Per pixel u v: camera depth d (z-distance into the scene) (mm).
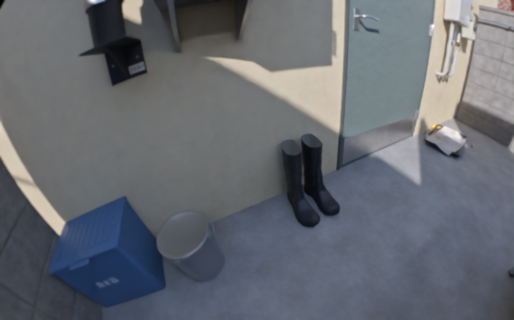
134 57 447
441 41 1374
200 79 649
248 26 637
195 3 463
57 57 238
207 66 638
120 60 386
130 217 629
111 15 249
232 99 771
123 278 504
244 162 965
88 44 308
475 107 2020
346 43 912
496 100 1728
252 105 838
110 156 543
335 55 929
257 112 870
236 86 751
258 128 916
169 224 693
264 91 835
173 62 552
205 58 617
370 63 1084
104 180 556
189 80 625
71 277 332
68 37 238
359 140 1394
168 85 584
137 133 587
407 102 1515
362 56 1024
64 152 387
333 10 776
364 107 1253
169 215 840
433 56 1412
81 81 349
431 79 1568
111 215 539
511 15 1089
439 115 2052
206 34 568
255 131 915
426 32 1208
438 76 1620
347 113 1195
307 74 906
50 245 321
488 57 1598
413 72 1363
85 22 259
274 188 1170
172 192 800
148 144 637
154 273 631
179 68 578
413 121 1726
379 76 1182
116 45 337
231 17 581
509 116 1641
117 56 361
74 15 215
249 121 870
